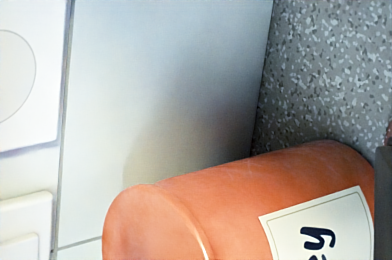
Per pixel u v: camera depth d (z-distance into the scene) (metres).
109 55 0.541
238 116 0.624
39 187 0.547
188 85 0.587
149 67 0.562
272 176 0.531
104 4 0.525
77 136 0.550
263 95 0.626
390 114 0.549
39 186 0.547
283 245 0.507
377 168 0.151
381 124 0.555
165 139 0.592
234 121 0.623
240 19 0.591
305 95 0.597
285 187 0.527
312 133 0.599
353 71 0.564
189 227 0.484
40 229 0.547
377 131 0.558
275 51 0.611
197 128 0.605
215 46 0.587
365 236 0.542
